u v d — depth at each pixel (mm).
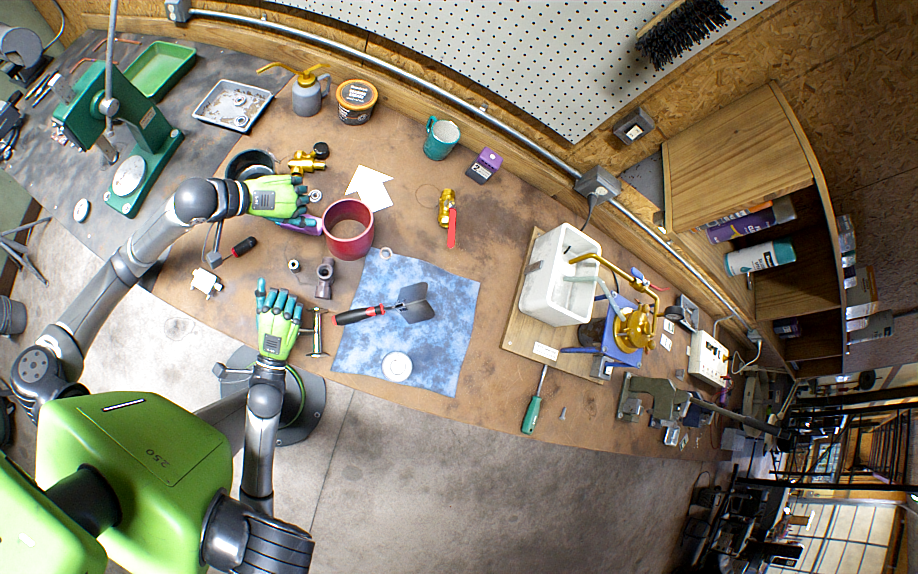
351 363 653
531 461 1771
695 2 242
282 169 658
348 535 1270
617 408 937
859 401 1608
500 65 580
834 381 1726
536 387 830
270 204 449
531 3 421
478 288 811
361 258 706
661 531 2190
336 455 1354
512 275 863
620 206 900
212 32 538
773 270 686
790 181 303
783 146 317
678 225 526
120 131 445
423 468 1512
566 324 805
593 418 895
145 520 139
